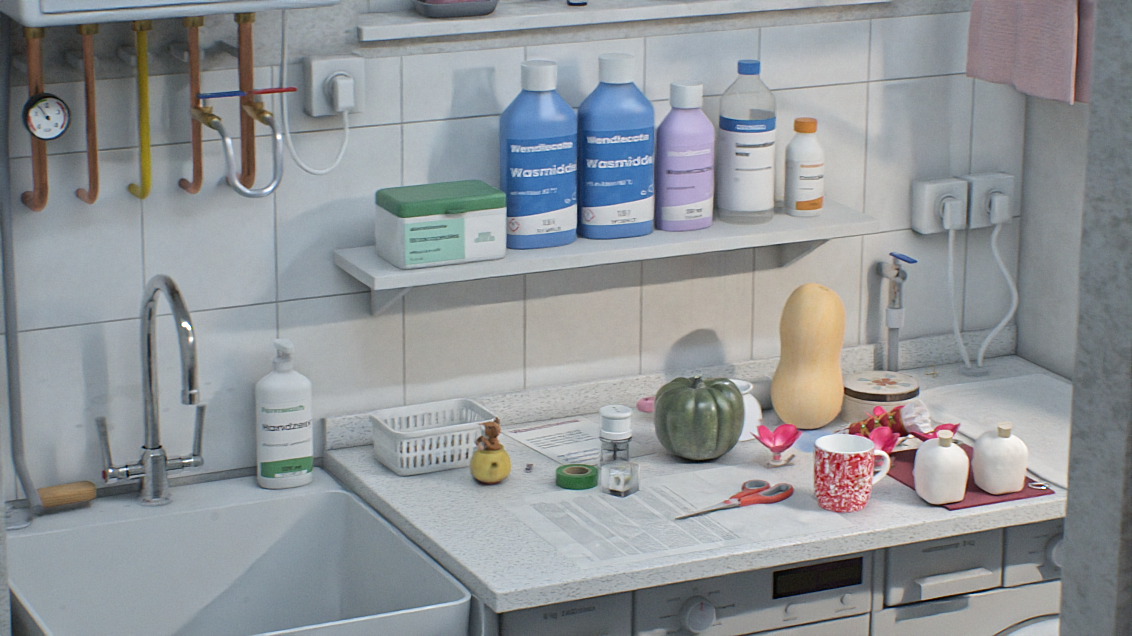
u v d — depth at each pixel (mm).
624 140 4190
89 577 3987
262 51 4033
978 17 4409
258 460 4131
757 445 4260
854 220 4353
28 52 3807
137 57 3878
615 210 4214
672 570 3782
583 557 3797
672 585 3876
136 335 4057
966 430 4320
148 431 4035
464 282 4265
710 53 4349
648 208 4240
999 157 4633
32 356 3997
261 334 4142
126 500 4076
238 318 4119
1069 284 4571
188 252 4060
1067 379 4597
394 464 4120
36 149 3842
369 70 4111
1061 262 4585
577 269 4343
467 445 4138
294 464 4124
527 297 4318
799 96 4438
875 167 4533
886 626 4058
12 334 3935
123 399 4073
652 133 4215
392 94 4136
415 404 4278
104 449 4016
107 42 3931
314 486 4141
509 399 4332
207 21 3986
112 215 3996
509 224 4154
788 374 4299
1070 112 4515
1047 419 4381
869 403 4324
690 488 4069
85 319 4018
